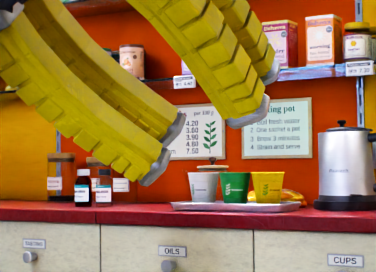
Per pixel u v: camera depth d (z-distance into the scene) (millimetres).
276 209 1813
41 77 359
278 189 1866
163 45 2441
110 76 388
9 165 2760
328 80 2158
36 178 2693
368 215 1682
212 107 2335
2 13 340
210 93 341
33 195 2698
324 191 1909
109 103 396
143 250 1946
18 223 2162
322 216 1687
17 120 2746
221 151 2315
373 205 1867
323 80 2165
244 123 345
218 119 2323
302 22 2203
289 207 1854
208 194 1953
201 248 1861
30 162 2709
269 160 2243
